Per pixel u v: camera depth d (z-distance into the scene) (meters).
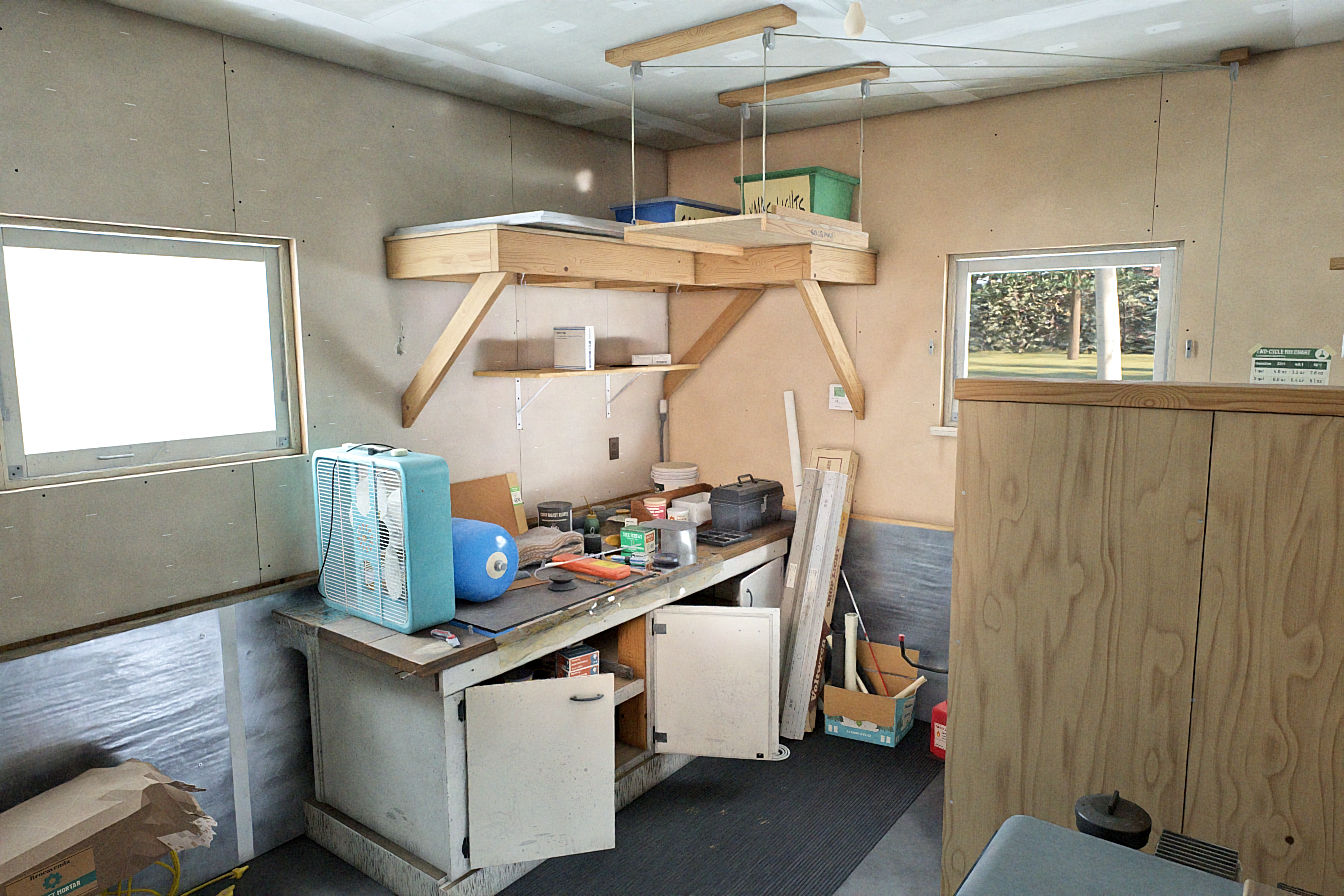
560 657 3.316
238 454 2.966
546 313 4.005
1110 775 1.475
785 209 2.755
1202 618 1.366
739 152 4.361
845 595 4.232
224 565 2.899
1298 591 1.286
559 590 3.171
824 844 3.089
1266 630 1.316
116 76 2.540
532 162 3.867
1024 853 0.617
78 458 2.588
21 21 2.349
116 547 2.632
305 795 3.168
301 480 3.097
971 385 1.543
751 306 4.415
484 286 3.038
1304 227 3.018
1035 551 1.511
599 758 2.812
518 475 3.939
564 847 2.816
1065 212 3.476
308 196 3.039
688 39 2.747
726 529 4.097
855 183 3.814
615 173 4.314
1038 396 1.476
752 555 3.982
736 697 3.404
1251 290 3.130
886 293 3.970
